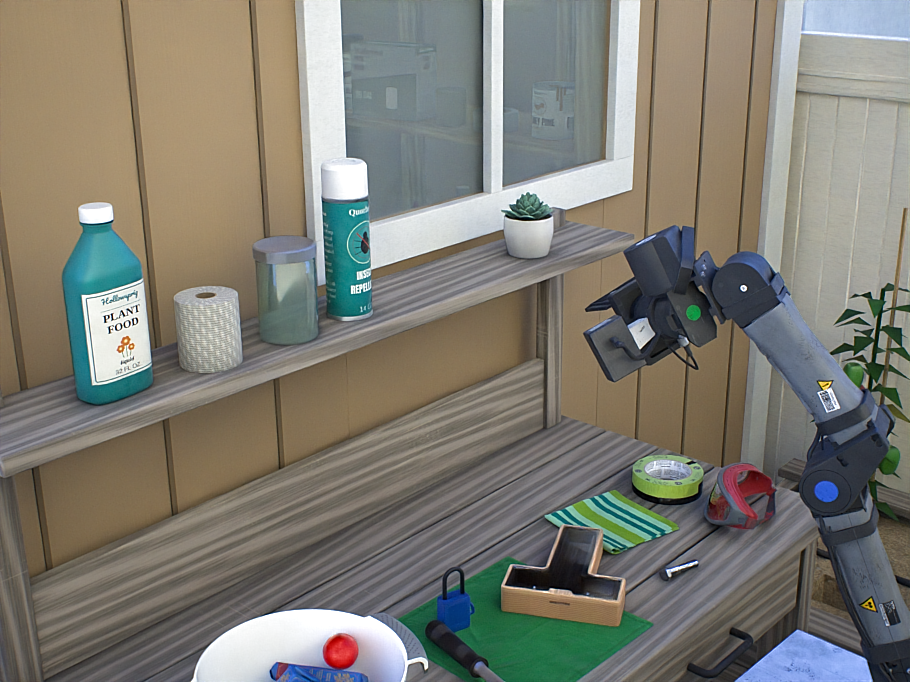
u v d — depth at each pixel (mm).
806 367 1349
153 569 1653
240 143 1673
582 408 2481
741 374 2992
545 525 1934
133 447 1652
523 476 2099
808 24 8111
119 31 1494
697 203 2636
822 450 1404
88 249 1369
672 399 2757
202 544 1710
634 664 1581
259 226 1732
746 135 2734
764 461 3291
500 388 2158
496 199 2088
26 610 1505
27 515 1551
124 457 1645
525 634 1646
